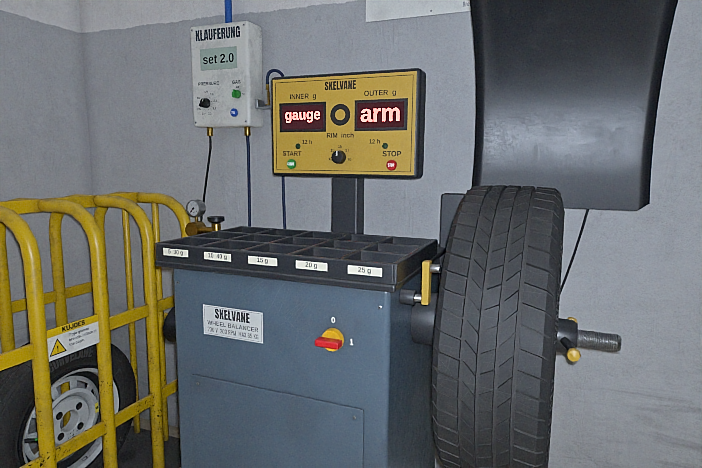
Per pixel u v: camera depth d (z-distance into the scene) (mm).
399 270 956
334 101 1365
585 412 1498
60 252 1858
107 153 2092
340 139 1372
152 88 1959
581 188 1308
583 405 1498
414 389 1210
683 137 1315
